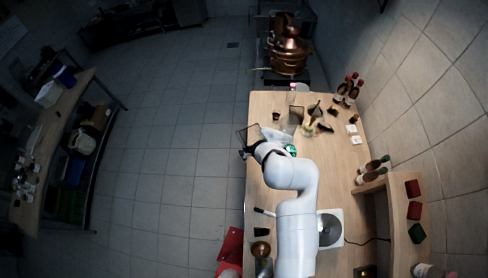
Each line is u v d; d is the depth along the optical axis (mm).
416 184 439
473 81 239
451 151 359
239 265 763
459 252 249
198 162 1811
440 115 398
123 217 1570
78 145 1429
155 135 1972
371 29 683
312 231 251
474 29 163
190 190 1691
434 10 271
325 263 650
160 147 1902
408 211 425
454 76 305
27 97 1762
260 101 1016
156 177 1755
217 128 1970
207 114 2057
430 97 433
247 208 775
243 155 553
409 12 389
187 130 1977
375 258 632
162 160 1835
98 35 2884
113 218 1562
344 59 1085
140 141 1948
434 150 436
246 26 2972
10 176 1795
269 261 668
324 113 969
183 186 1709
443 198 377
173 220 1567
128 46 3050
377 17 597
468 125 288
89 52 3226
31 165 816
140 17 2969
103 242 1436
